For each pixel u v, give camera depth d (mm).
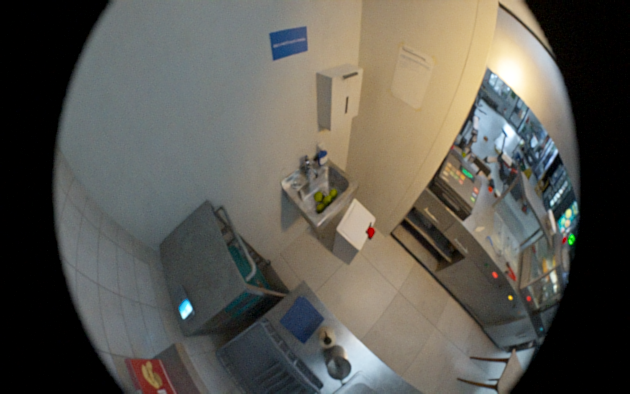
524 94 292
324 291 1448
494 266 612
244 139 679
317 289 1461
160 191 461
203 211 600
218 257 496
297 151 997
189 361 160
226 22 331
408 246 1505
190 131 467
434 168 855
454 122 611
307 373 452
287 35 510
